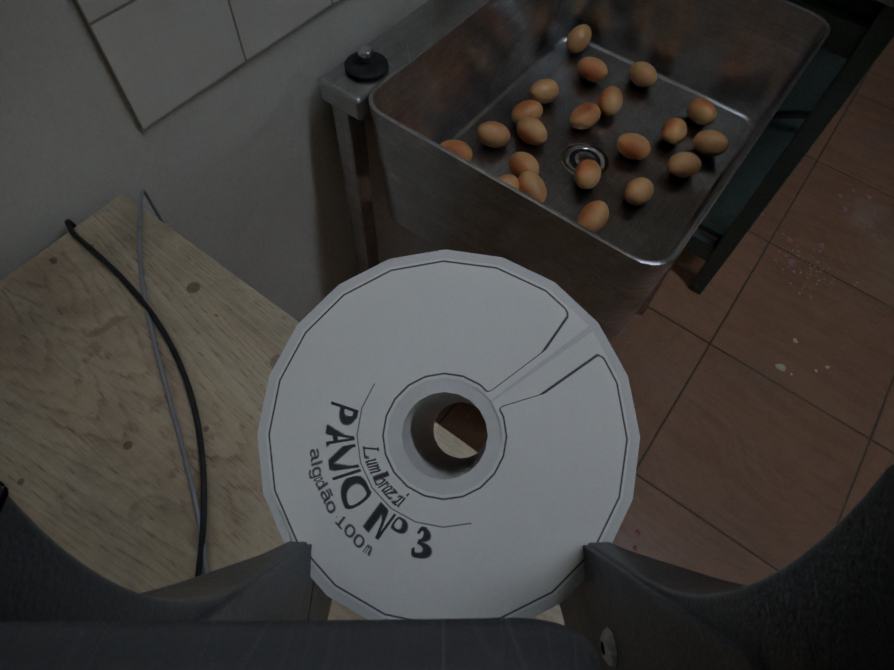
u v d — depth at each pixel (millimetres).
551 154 1014
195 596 77
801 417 1507
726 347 1601
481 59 963
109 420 497
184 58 622
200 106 681
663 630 78
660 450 1447
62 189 596
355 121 832
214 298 561
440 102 928
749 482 1416
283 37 726
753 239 1797
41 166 565
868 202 1897
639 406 1503
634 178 994
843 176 1951
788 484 1417
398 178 844
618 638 97
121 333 538
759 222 1832
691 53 1070
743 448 1458
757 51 1000
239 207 831
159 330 541
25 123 531
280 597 100
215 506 466
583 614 118
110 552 445
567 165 1000
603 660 106
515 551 117
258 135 784
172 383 516
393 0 857
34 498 462
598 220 898
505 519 118
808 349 1610
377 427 123
